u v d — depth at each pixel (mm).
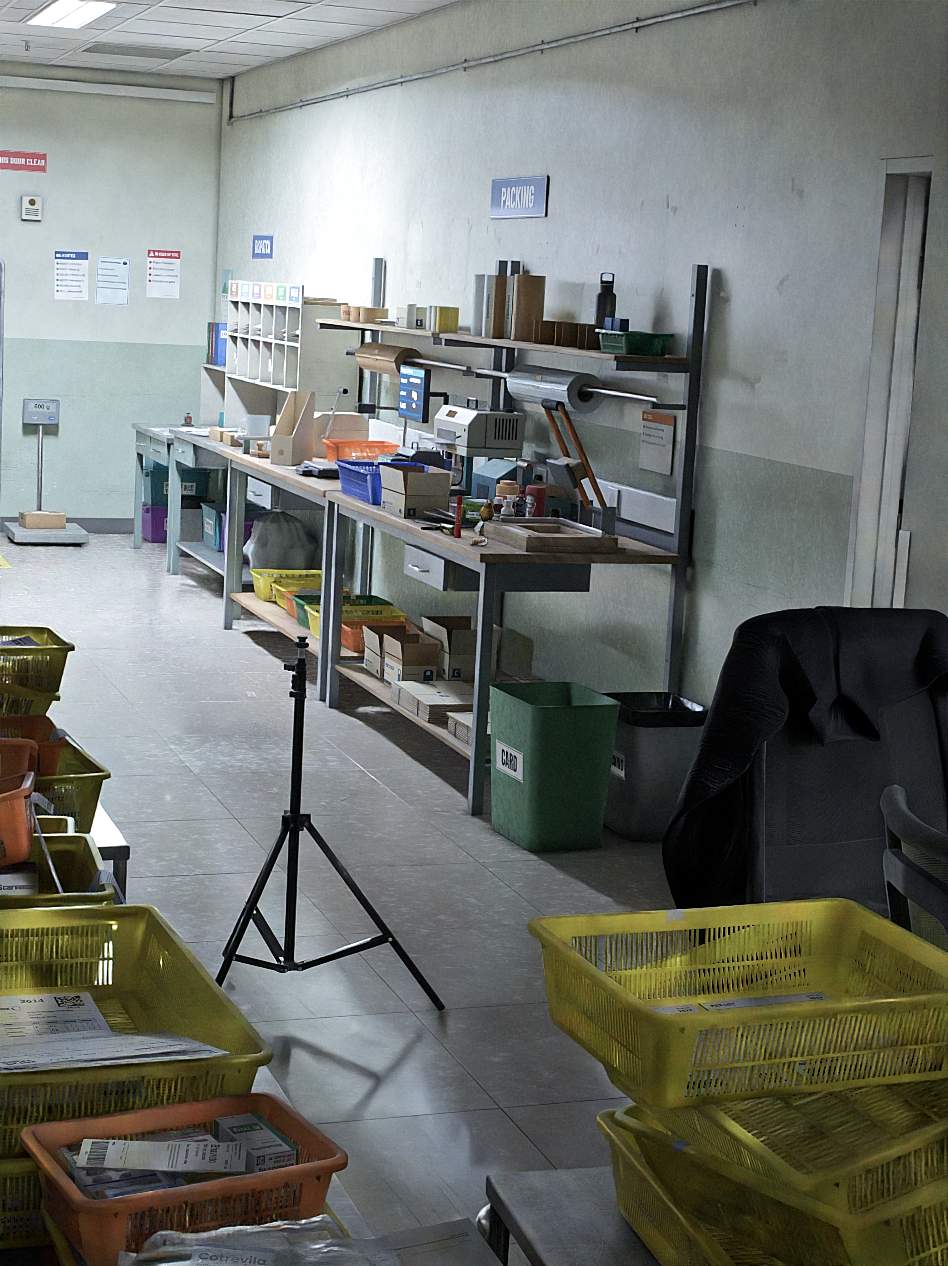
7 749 2862
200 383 13542
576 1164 4144
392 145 9967
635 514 7248
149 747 7549
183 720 8032
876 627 3628
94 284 13209
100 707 8185
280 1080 4494
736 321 6632
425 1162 4115
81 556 12381
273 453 9380
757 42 6489
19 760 2863
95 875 2715
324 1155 1934
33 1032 2290
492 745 6622
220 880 5948
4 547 12587
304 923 5595
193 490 13194
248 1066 2049
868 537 5949
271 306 11003
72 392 13278
